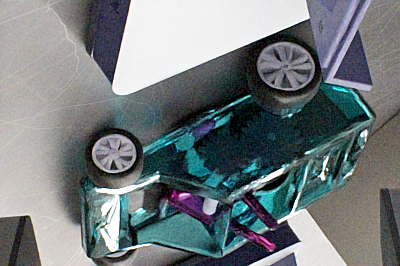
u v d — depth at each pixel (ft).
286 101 1.277
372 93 1.672
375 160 1.821
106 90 1.187
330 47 1.061
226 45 1.118
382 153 1.817
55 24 1.029
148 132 1.331
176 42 1.053
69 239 1.454
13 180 1.230
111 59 1.042
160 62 1.066
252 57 1.293
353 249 1.822
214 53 1.117
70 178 1.309
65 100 1.154
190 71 1.265
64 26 1.040
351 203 1.832
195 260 1.786
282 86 1.294
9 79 1.059
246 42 1.139
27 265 0.856
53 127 1.186
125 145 1.257
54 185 1.300
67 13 1.026
